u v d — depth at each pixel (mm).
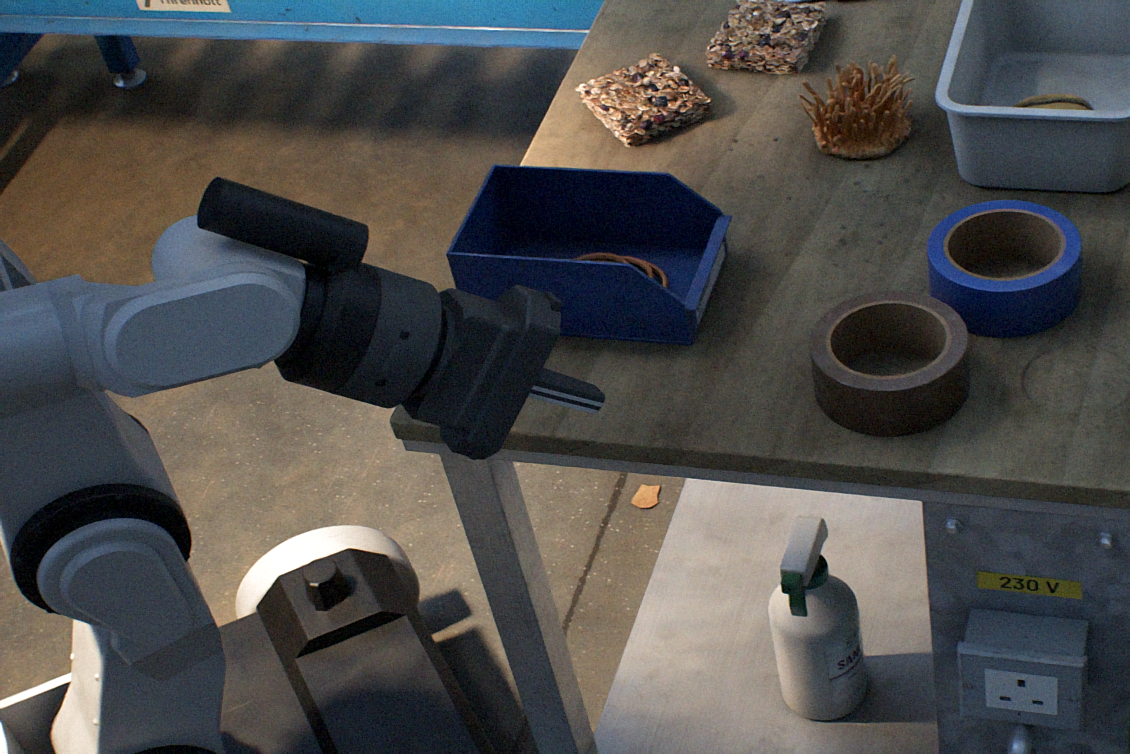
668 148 1619
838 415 1350
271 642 2114
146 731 1791
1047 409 1339
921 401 1320
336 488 2511
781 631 1813
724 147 1608
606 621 2283
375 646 2060
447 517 2443
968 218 1424
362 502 2485
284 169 3039
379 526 2450
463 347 1236
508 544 1533
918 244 1484
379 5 2307
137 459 1596
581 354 1451
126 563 1584
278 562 2165
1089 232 1464
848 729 1884
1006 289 1363
